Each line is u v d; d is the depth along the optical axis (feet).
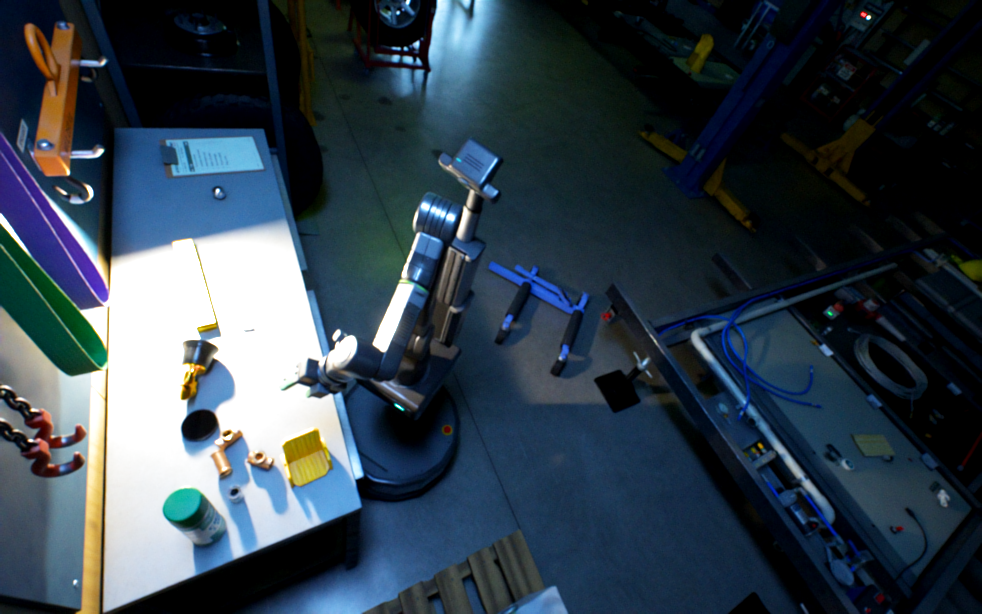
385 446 5.912
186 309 4.051
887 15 27.559
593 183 13.349
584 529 6.808
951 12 24.886
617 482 7.459
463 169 3.351
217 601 4.642
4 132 2.721
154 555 2.927
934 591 5.820
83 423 2.959
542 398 8.067
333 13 15.436
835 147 19.002
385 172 10.811
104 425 3.395
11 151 2.231
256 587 4.804
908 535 6.606
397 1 12.974
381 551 5.856
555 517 6.795
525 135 13.979
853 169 21.177
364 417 6.074
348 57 13.813
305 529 3.261
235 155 5.456
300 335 4.218
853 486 6.890
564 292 9.240
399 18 13.350
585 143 14.825
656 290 11.003
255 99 6.688
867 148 21.331
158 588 2.834
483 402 7.668
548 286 9.189
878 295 10.796
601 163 14.278
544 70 17.742
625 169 14.497
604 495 7.247
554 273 10.296
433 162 11.647
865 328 9.794
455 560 6.040
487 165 3.321
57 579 2.323
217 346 3.732
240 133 5.754
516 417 7.672
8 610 2.000
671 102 19.677
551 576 6.262
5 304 2.153
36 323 2.290
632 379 8.173
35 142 2.887
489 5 20.724
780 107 24.128
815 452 7.067
